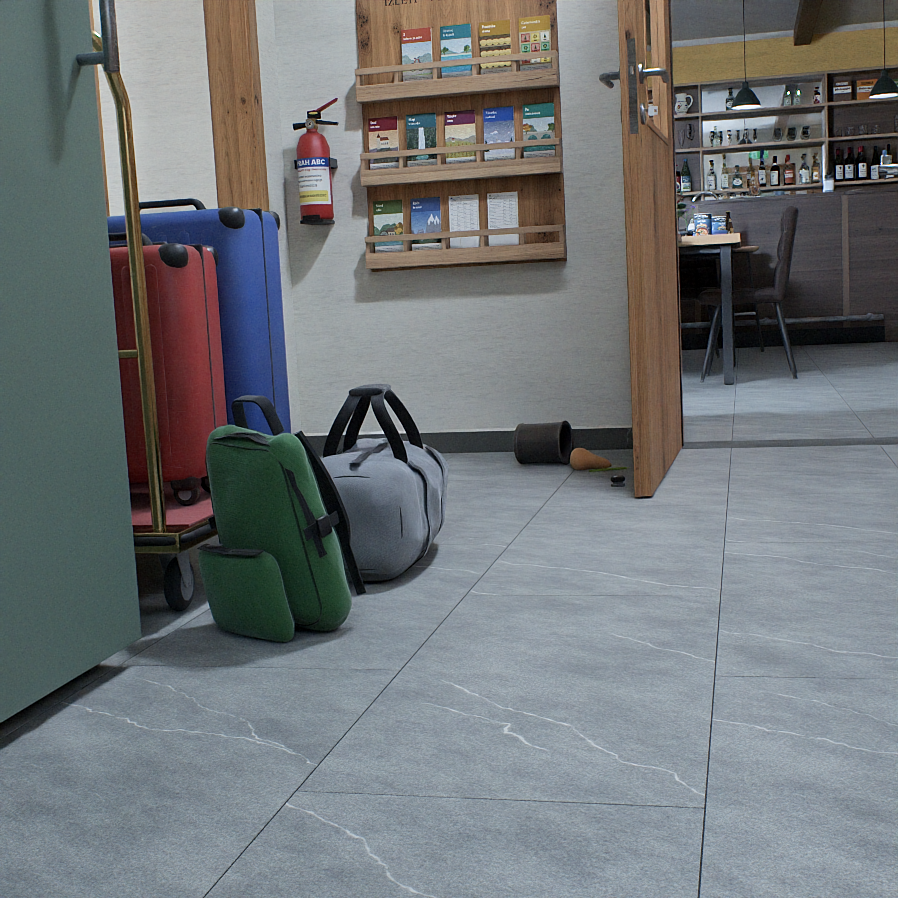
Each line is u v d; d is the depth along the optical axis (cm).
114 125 441.9
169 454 236.9
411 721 163.3
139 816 137.5
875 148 1104.6
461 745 153.8
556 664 184.5
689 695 167.8
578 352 415.6
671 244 385.6
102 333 185.9
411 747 154.0
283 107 427.4
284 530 201.6
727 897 112.8
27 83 167.9
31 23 169.2
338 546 205.8
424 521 245.4
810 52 1118.7
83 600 178.8
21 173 166.0
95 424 183.3
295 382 436.2
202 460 239.4
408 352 428.6
